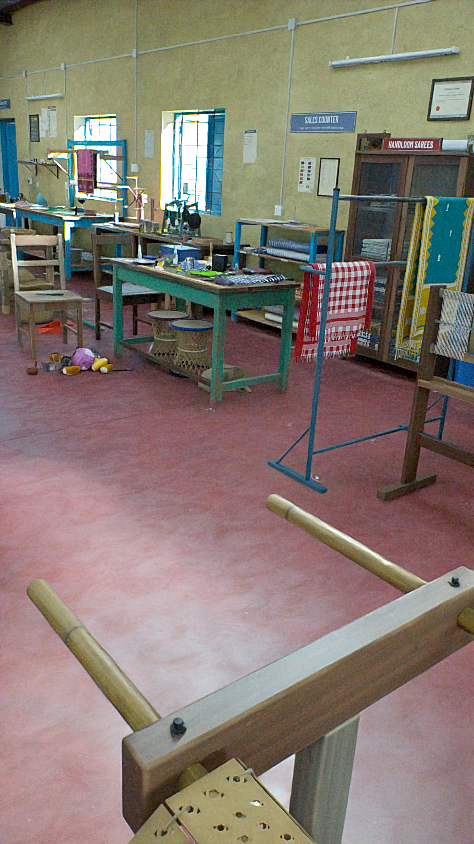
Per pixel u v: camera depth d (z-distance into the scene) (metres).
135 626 2.211
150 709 0.554
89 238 9.589
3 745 1.733
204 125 8.002
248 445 3.734
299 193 6.166
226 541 2.751
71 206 9.382
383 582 2.534
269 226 6.563
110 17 8.155
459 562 2.698
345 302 3.299
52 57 9.520
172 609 2.307
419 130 5.065
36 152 10.491
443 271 3.409
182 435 3.819
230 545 2.723
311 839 0.452
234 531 2.831
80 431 3.791
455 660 2.140
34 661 2.030
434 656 0.700
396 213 4.875
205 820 0.459
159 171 7.899
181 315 5.172
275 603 2.372
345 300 3.295
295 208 6.240
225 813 0.465
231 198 6.945
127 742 0.495
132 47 7.894
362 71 5.381
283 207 6.353
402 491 3.245
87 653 0.614
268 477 3.354
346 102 5.561
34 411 4.052
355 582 2.523
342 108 5.604
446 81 4.809
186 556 2.628
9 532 2.723
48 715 1.835
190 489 3.180
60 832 1.517
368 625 0.640
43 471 3.276
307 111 5.916
